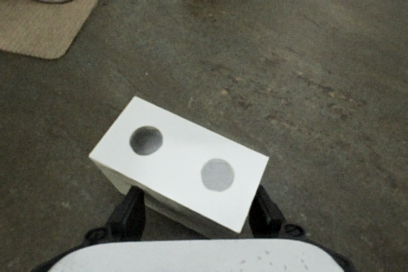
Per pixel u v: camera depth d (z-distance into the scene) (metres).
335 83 0.276
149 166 0.135
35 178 0.197
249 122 0.241
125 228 0.111
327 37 0.311
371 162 0.233
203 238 0.188
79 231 0.182
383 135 0.249
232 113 0.244
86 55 0.261
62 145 0.212
